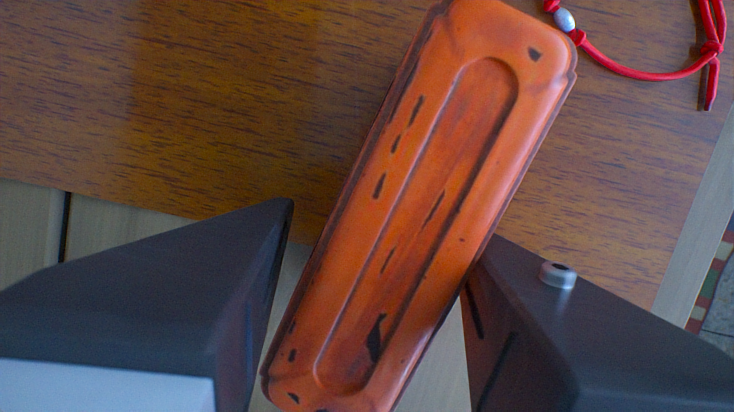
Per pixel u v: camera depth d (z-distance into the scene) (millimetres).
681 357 54
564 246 156
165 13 141
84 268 56
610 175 151
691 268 159
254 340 69
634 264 157
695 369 52
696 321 1029
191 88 146
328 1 140
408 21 141
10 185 153
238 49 143
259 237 76
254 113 147
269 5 141
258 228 80
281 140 149
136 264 59
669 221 154
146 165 151
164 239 69
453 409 170
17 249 158
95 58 144
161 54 143
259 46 143
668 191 152
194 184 152
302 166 151
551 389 51
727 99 146
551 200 153
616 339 57
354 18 141
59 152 150
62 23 142
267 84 145
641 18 141
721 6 138
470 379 79
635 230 155
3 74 145
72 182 152
